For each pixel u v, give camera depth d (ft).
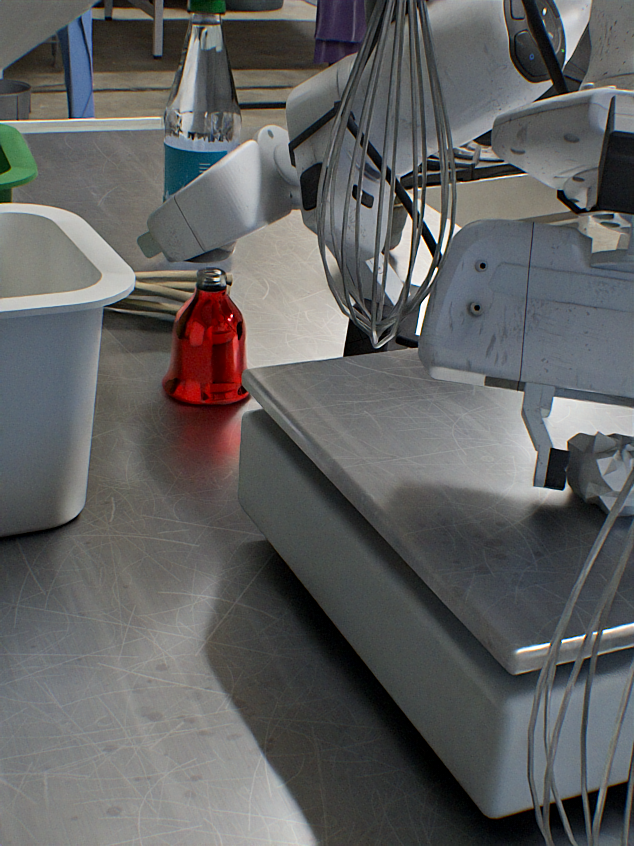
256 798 1.956
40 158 4.865
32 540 2.545
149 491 2.742
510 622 1.818
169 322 3.556
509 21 2.718
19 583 2.413
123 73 19.854
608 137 1.677
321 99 2.948
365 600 2.144
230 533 2.615
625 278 2.102
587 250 2.112
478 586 1.893
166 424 3.018
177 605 2.383
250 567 2.511
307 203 2.929
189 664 2.232
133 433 2.968
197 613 2.365
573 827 1.946
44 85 18.832
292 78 20.317
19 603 2.357
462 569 1.931
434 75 1.909
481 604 1.853
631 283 2.108
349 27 16.794
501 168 10.047
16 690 2.141
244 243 4.170
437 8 2.818
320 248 2.012
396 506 2.082
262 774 2.003
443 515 2.067
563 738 1.863
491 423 2.370
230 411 3.100
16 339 2.344
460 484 2.160
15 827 1.872
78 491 2.578
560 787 1.906
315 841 1.886
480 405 2.434
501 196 10.161
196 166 3.832
